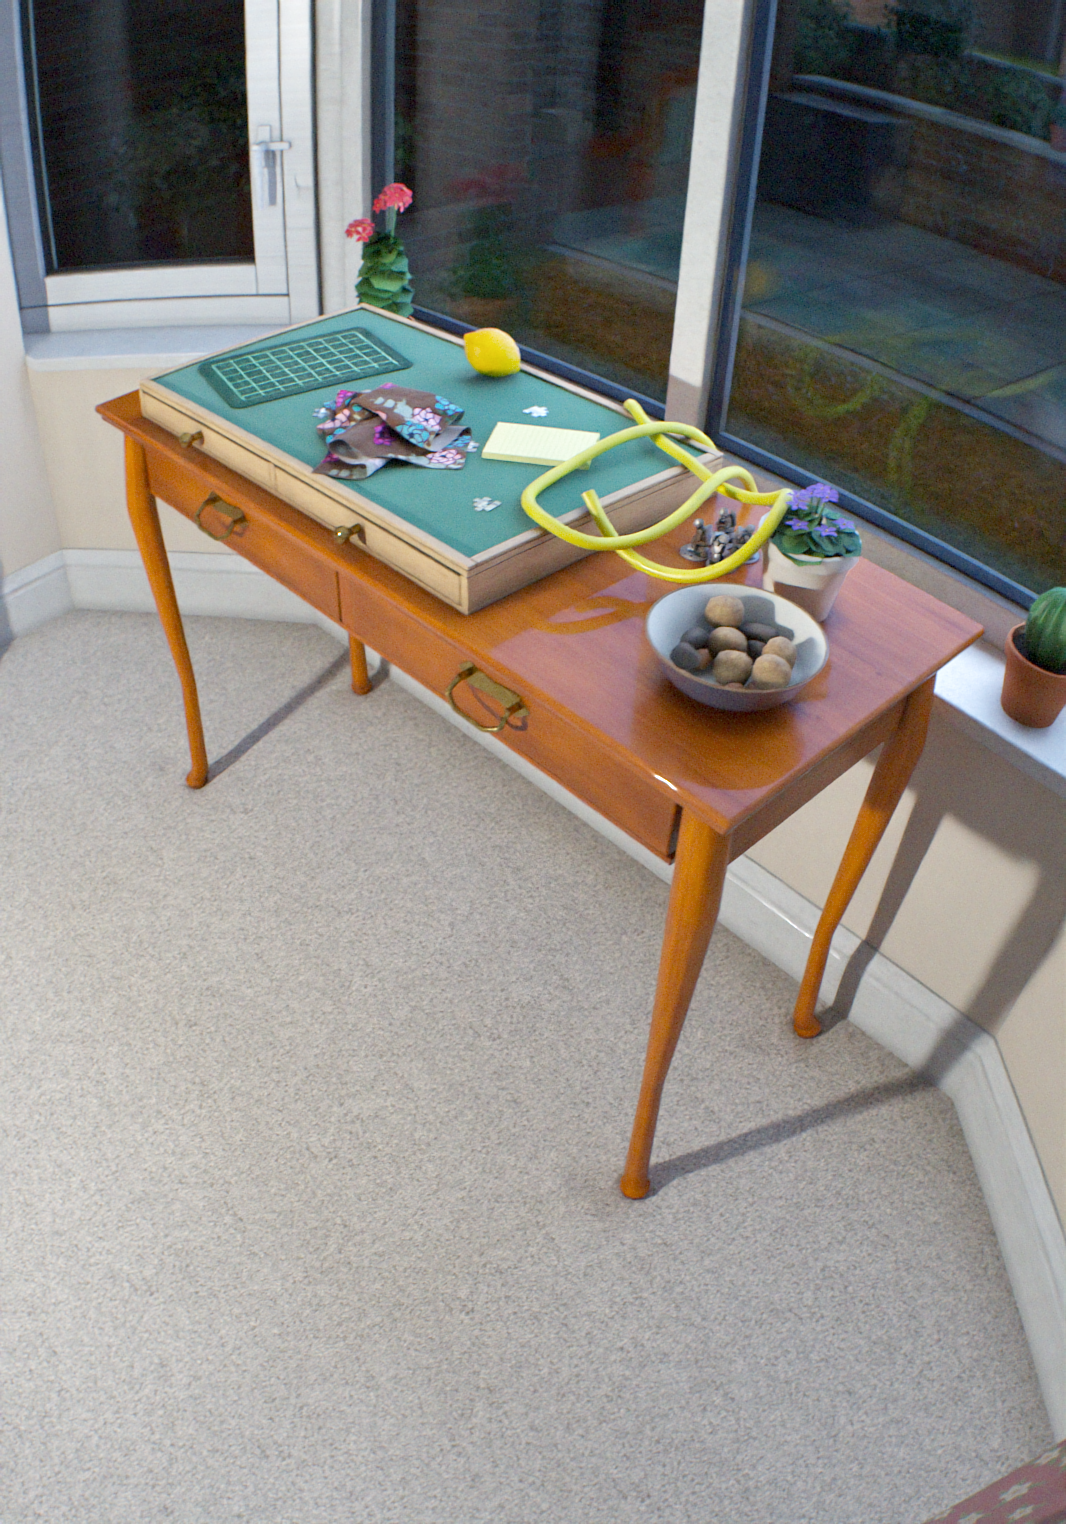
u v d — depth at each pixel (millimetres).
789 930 1658
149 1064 1544
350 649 2000
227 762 1958
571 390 1300
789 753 956
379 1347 1299
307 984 1655
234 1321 1305
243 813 1878
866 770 1408
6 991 1607
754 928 1717
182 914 1728
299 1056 1572
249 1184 1434
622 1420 1253
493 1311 1341
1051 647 1119
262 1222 1400
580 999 1664
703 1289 1373
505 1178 1467
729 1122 1538
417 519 1084
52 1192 1396
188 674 1733
